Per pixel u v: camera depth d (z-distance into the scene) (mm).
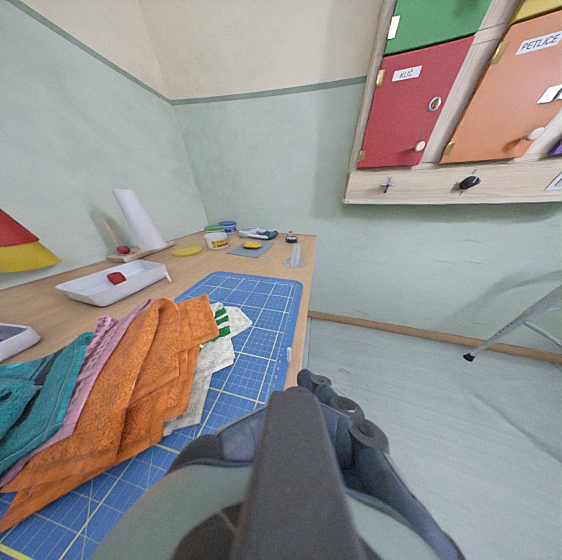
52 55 416
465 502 529
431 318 972
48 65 411
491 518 512
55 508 124
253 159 723
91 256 495
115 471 135
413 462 588
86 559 109
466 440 644
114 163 525
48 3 414
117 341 179
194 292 355
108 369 159
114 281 368
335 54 518
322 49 519
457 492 543
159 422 143
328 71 538
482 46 416
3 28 367
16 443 131
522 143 470
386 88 465
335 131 609
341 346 994
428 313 957
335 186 705
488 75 425
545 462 615
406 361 914
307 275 436
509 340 934
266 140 674
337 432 63
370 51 502
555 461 619
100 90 489
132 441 135
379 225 751
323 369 866
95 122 482
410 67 440
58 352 179
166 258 538
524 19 388
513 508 530
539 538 497
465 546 474
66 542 113
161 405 150
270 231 831
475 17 392
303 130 629
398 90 463
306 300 335
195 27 563
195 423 156
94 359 165
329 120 597
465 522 502
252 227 913
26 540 116
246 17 525
